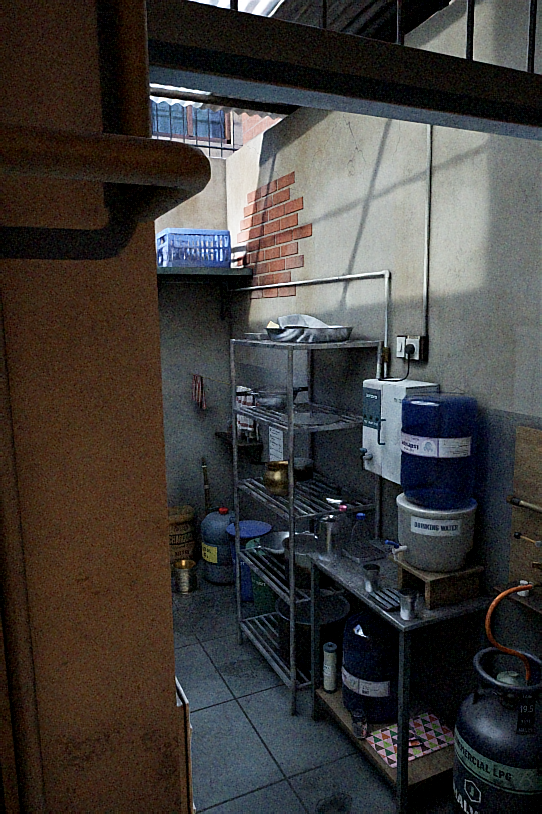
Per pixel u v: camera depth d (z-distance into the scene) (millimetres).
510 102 805
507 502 1987
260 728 2680
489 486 2173
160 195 328
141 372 464
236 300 4277
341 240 2945
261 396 2988
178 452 4399
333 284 3048
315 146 3099
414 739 2350
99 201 434
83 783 490
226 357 4455
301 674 2847
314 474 3342
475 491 2241
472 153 2116
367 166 2697
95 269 439
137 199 368
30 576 450
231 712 2791
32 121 408
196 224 4220
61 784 483
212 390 4444
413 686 2702
